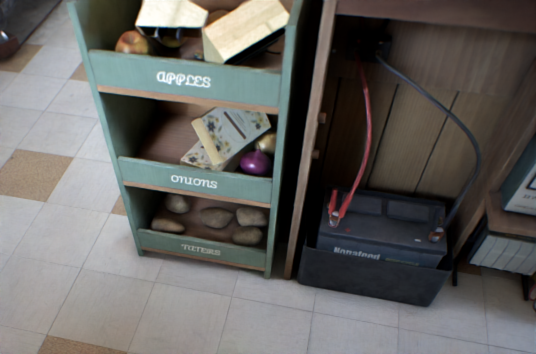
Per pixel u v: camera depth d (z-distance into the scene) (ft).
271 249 3.903
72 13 2.595
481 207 3.560
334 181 4.391
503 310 4.050
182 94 2.862
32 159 5.285
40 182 5.065
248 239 4.169
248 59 2.878
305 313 4.062
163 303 4.142
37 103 5.905
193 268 4.361
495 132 3.500
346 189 3.920
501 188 3.361
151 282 4.276
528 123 2.961
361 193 3.917
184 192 3.578
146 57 2.733
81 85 6.122
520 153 3.118
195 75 2.733
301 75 3.455
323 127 3.939
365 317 4.029
